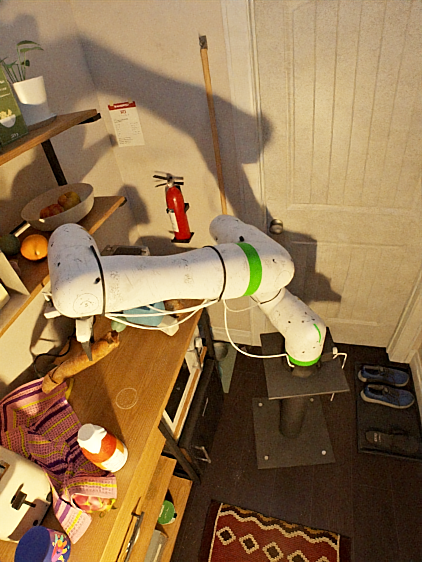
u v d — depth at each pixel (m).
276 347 1.194
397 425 1.481
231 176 1.319
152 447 0.855
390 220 1.310
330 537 1.166
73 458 0.772
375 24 0.877
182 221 1.460
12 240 0.769
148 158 1.372
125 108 1.237
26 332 0.986
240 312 1.894
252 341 2.028
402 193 1.219
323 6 0.887
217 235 0.824
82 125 1.169
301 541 1.172
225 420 1.679
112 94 1.209
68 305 0.470
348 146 1.169
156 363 1.012
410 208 1.253
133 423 0.854
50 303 0.679
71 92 1.083
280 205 1.434
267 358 1.161
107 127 1.320
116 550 0.673
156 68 1.095
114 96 1.213
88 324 0.691
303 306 1.022
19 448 0.785
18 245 0.782
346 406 1.623
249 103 1.083
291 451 1.477
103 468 0.718
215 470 1.471
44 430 0.854
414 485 1.262
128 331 1.141
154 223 1.619
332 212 1.376
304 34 0.957
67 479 0.698
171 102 1.172
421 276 1.405
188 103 1.157
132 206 1.585
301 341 0.960
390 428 1.475
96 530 0.644
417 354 1.651
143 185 1.479
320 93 1.072
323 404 1.658
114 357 1.054
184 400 1.209
